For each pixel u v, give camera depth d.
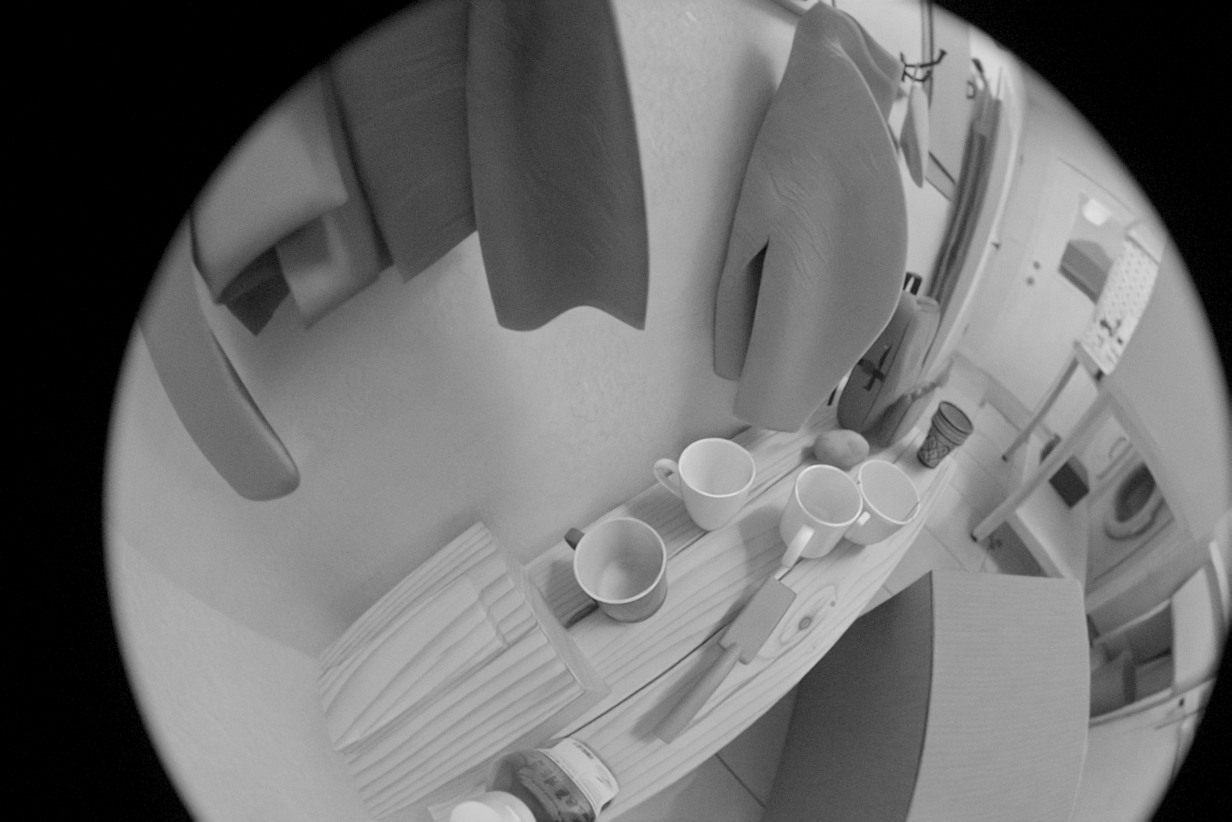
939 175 0.271
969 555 0.853
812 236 0.200
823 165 0.144
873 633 0.436
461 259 0.143
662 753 0.276
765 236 0.211
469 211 0.093
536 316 0.149
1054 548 0.588
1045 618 0.218
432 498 0.255
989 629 0.254
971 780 0.163
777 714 0.661
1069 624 0.191
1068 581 0.219
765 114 0.139
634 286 0.145
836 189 0.160
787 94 0.099
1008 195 0.560
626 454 0.401
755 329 0.289
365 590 0.249
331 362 0.121
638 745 0.281
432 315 0.157
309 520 0.163
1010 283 1.051
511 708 0.195
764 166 0.162
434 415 0.209
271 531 0.132
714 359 0.374
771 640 0.341
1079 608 0.190
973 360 1.695
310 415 0.127
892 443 0.458
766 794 0.550
